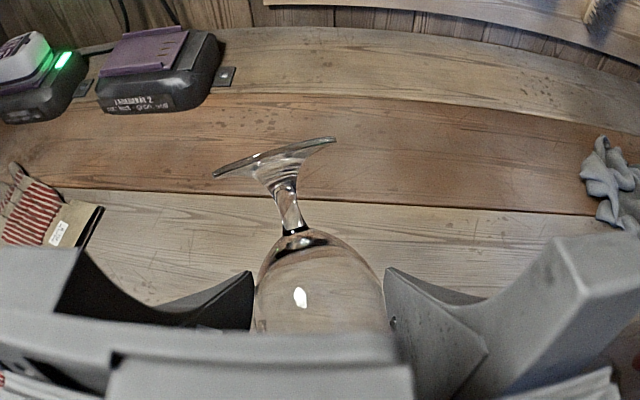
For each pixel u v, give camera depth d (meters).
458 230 0.381
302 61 0.512
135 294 0.357
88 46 0.592
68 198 0.417
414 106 0.465
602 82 0.502
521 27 0.480
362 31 0.545
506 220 0.384
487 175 0.412
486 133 0.442
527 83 0.490
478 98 0.472
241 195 0.413
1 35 0.510
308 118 0.459
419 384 0.104
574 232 0.372
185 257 0.376
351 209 0.397
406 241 0.377
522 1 0.439
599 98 0.481
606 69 0.520
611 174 0.344
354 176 0.416
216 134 0.453
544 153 0.427
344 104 0.468
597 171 0.350
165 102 0.457
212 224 0.394
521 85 0.487
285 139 0.444
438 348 0.089
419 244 0.375
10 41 0.433
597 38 0.451
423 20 0.529
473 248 0.370
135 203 0.410
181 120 0.468
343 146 0.436
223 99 0.482
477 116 0.456
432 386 0.092
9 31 0.523
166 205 0.407
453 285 0.353
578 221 0.378
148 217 0.400
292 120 0.458
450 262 0.364
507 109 0.464
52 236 0.370
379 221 0.389
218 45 0.542
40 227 0.372
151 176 0.427
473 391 0.068
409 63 0.506
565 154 0.426
